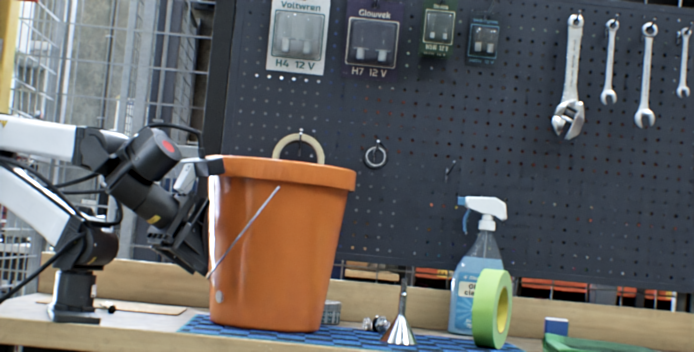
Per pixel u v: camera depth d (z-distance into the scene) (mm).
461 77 2258
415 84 2253
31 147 1781
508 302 1931
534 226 2250
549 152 2259
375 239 2234
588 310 2248
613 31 2227
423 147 2247
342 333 1911
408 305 2232
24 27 2958
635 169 2265
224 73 2237
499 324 1922
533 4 2271
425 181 2244
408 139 2247
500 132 2256
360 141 2242
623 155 2265
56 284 1731
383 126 2246
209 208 1867
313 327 1850
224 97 2234
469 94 2257
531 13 2270
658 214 2263
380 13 2246
